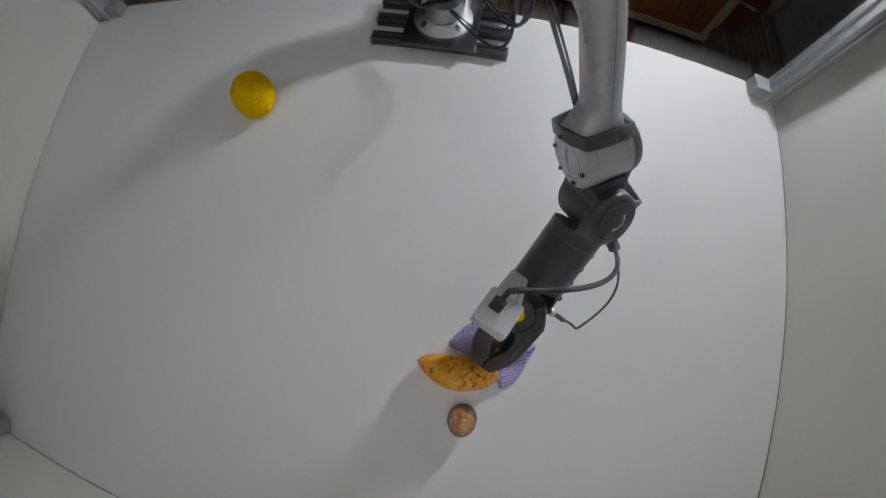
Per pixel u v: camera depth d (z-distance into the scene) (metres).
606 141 0.323
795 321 0.555
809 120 0.556
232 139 0.626
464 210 0.608
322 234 0.599
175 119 0.634
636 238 0.604
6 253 0.565
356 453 0.542
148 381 0.552
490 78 0.650
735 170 0.630
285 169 0.617
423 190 0.613
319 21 0.671
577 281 0.591
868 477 0.326
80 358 0.553
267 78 0.597
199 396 0.551
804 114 0.569
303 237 0.598
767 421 0.549
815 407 0.464
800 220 0.575
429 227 0.603
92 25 0.666
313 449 0.542
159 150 0.623
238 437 0.541
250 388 0.556
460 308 0.582
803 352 0.521
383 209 0.607
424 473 0.539
